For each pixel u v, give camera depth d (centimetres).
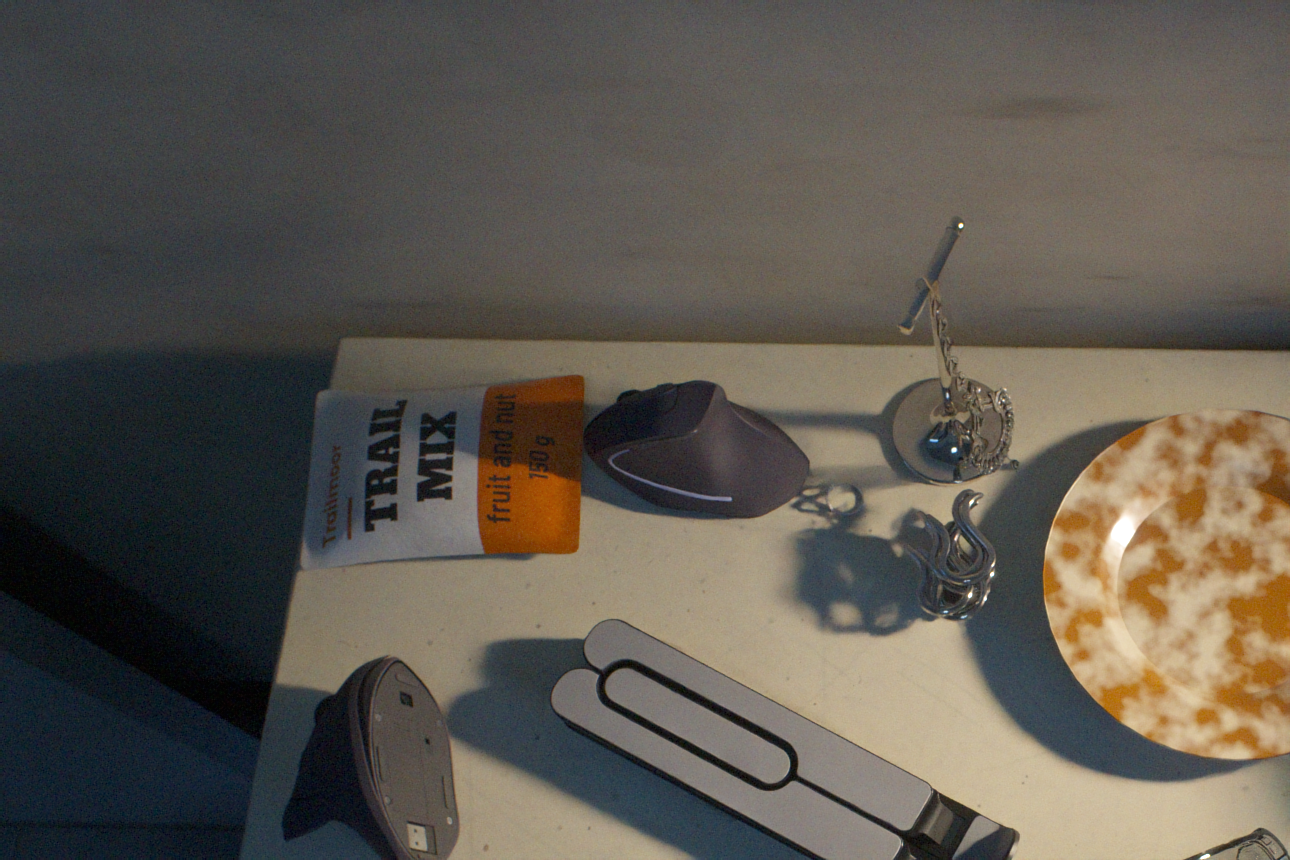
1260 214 72.9
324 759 68.8
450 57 64.0
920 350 80.8
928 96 65.6
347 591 76.8
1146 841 72.4
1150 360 80.5
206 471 101.7
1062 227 74.2
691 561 77.1
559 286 80.0
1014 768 73.6
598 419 74.5
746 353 80.9
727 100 66.1
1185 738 72.2
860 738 74.1
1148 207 72.5
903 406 79.3
